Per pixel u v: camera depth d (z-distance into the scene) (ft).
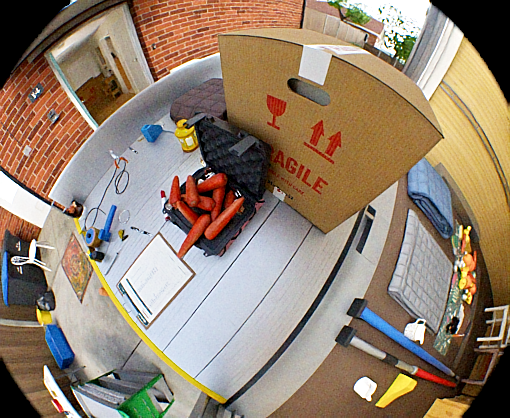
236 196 1.800
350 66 0.441
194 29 3.215
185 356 1.427
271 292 1.691
